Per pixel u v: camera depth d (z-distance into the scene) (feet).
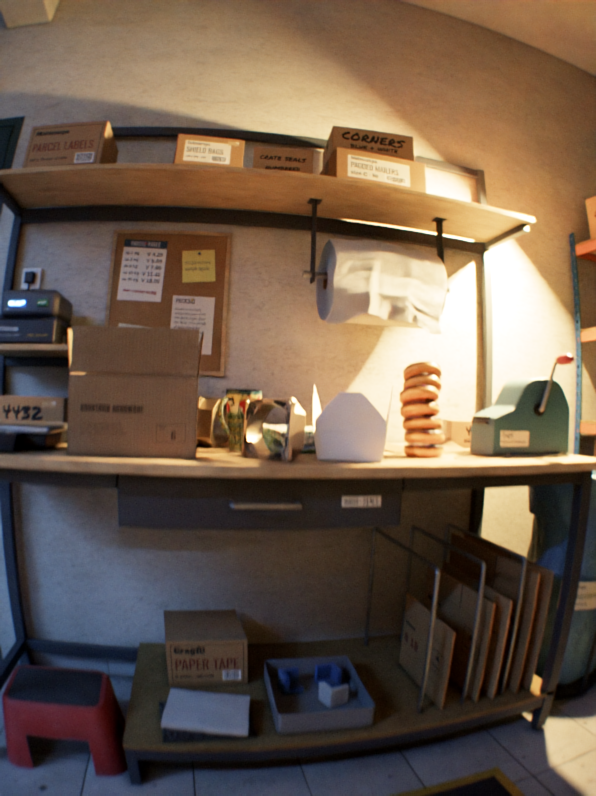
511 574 4.587
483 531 6.229
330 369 5.789
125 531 5.339
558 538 4.922
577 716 4.198
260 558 5.649
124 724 4.075
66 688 3.678
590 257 6.469
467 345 6.144
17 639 4.847
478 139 6.204
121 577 5.327
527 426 4.311
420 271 4.943
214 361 5.497
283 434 4.188
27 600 5.082
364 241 5.020
